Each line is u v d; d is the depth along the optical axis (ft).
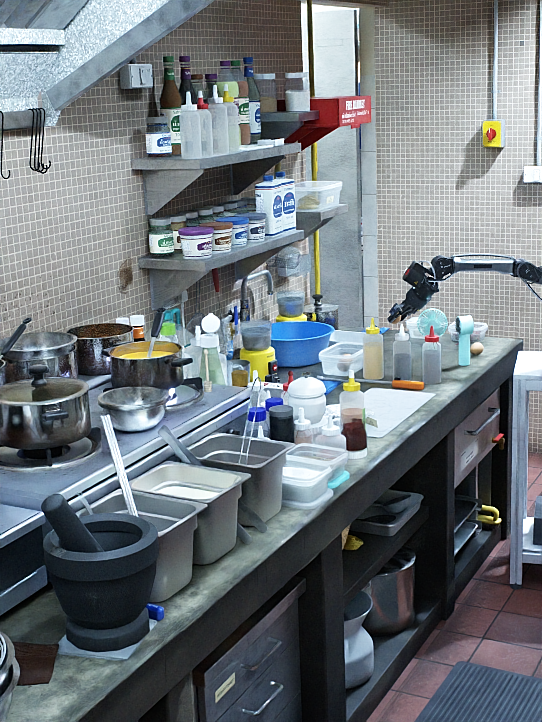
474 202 16.556
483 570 13.138
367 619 11.095
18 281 9.527
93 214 10.399
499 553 13.579
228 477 7.852
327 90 17.034
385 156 17.024
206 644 7.004
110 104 10.495
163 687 6.576
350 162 17.147
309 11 13.734
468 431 12.196
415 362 12.619
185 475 8.039
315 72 17.053
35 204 9.644
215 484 7.924
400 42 16.485
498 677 10.793
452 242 16.864
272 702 8.640
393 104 16.765
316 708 9.183
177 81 11.494
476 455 12.735
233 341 13.022
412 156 16.826
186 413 8.719
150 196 11.127
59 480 7.358
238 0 12.475
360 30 16.723
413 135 16.739
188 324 11.908
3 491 7.284
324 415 10.285
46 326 9.915
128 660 6.381
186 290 11.991
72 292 10.211
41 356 8.902
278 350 12.521
